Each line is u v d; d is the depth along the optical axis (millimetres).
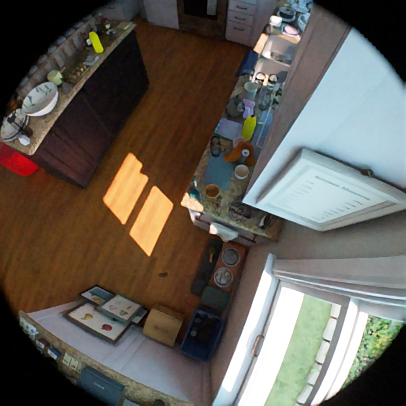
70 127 1606
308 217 617
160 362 1319
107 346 1235
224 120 1363
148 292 1906
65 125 1546
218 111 2509
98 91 1731
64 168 1711
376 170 330
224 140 1348
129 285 1917
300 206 565
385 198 359
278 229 1193
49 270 1914
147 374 1120
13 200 2103
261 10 2227
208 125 2445
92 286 1896
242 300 1442
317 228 647
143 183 2211
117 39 1624
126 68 1954
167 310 1787
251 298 1252
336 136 303
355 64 187
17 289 1831
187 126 2432
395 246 377
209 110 2509
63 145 1602
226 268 1795
